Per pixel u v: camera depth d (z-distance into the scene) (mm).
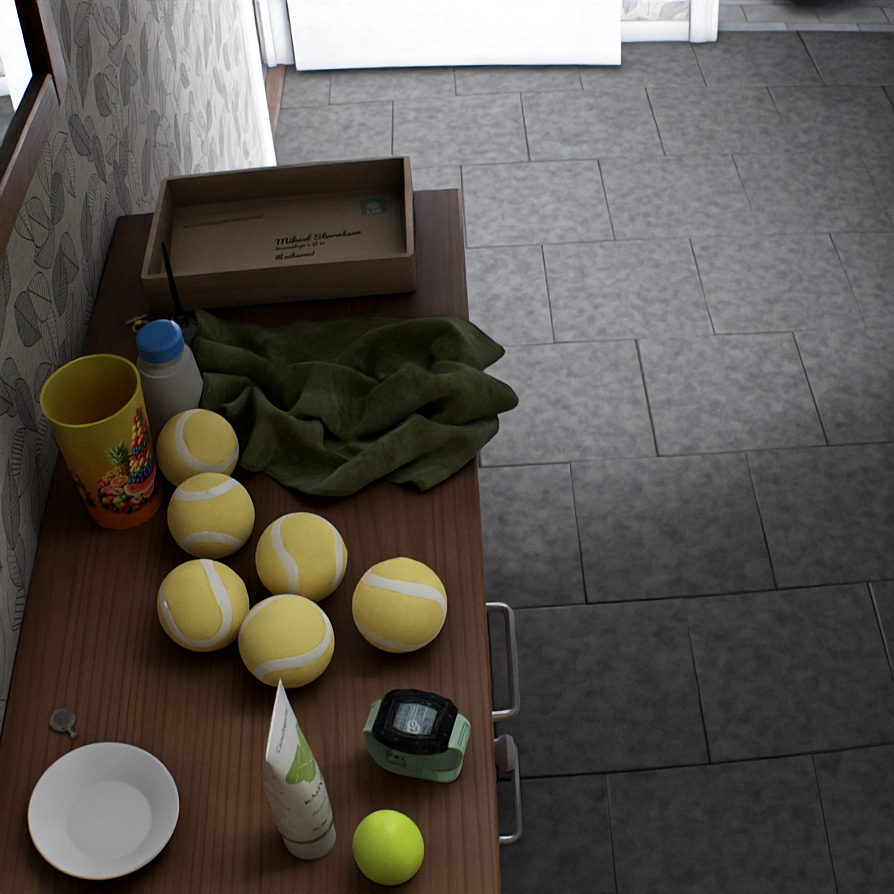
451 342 1157
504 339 2483
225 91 2066
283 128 3053
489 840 854
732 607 2022
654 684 1934
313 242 1299
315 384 1109
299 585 961
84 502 1088
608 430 2305
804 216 2707
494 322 2518
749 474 2212
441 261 1282
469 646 967
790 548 2095
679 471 2227
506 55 3159
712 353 2426
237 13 2201
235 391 1133
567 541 2137
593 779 1828
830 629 1978
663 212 2735
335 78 3201
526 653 1988
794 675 1924
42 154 1116
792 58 3182
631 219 2723
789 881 1687
